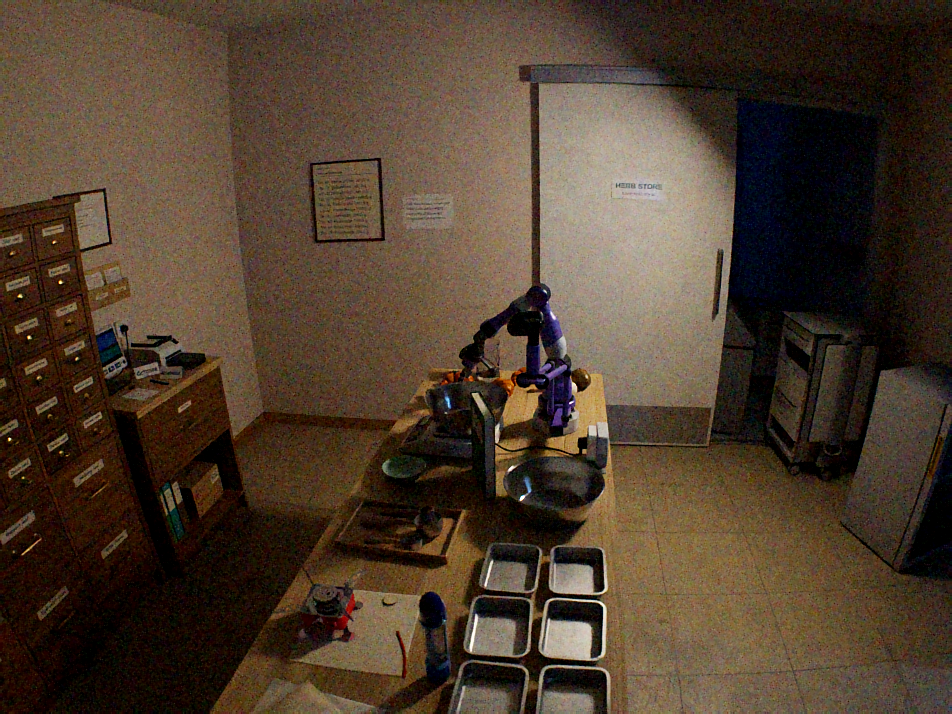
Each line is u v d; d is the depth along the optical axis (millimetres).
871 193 3088
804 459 2957
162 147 2596
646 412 3364
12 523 1440
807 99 2634
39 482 1576
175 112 2654
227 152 3206
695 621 2036
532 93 2894
